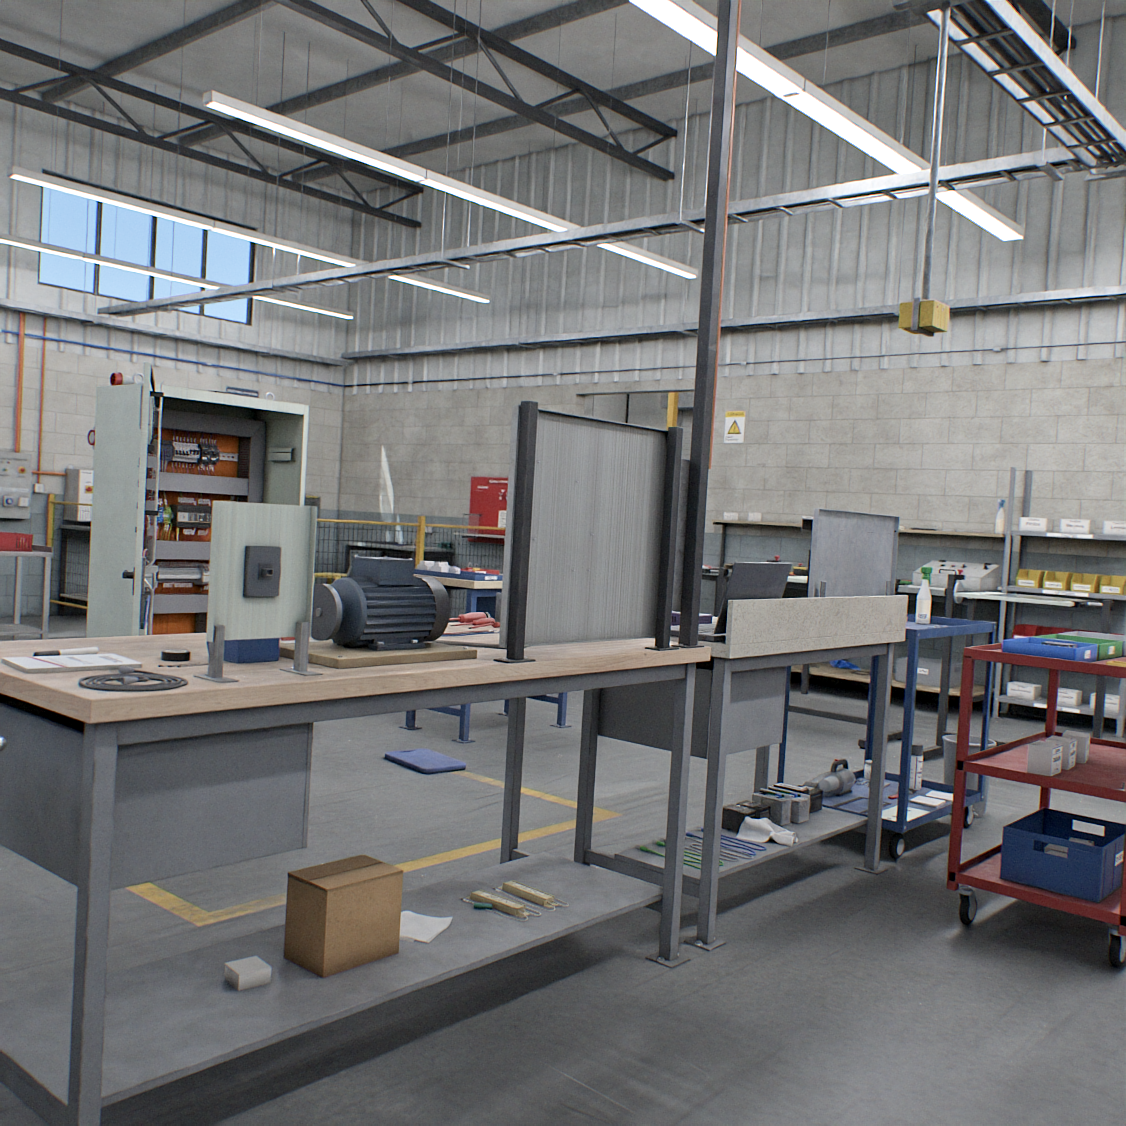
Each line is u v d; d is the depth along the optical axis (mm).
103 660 2159
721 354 9988
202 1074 2395
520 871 3301
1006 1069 2635
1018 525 8267
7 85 10389
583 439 2763
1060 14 7879
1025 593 8228
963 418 8546
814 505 9366
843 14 8067
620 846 4269
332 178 12819
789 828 3960
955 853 3572
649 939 3327
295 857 3905
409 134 11171
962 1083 2554
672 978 3050
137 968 2468
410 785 5028
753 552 9748
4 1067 2063
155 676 2030
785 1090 2473
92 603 4920
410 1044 2584
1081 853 3446
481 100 10144
